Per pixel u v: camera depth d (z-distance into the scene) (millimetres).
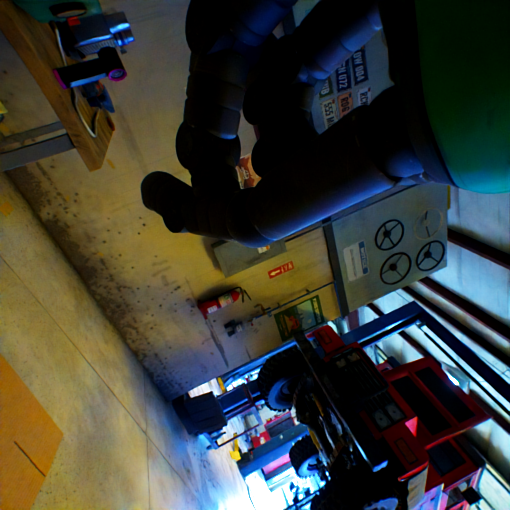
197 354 3890
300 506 6873
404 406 3517
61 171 2682
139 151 2804
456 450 4277
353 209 3760
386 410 3520
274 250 3518
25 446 1591
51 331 2208
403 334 9214
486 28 54
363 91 3224
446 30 57
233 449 7388
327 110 3184
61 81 1110
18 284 2078
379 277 4345
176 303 3517
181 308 3562
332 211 89
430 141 63
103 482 2069
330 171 79
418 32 60
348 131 75
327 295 4187
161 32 2525
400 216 4029
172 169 2947
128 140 2745
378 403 3626
